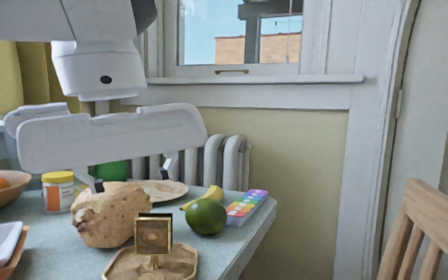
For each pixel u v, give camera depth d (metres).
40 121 0.306
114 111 1.184
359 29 0.823
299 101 0.909
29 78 0.773
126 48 0.312
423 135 0.828
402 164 0.857
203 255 0.431
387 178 0.872
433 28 0.789
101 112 1.064
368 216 0.885
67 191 0.585
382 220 0.895
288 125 0.950
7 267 0.355
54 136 0.314
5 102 0.712
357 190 0.887
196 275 0.380
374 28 0.810
